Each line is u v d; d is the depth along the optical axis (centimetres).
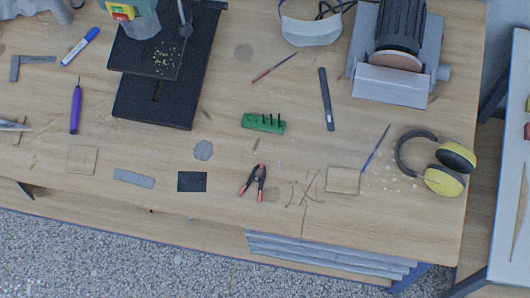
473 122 180.5
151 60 163.8
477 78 184.0
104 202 251.4
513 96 192.9
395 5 172.0
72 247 265.2
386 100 170.3
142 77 183.3
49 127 183.2
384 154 178.7
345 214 174.6
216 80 185.7
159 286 260.2
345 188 175.9
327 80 184.9
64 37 190.7
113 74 187.0
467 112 181.4
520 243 181.1
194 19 187.7
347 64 179.5
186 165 179.3
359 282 244.6
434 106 182.1
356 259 192.4
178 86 182.2
